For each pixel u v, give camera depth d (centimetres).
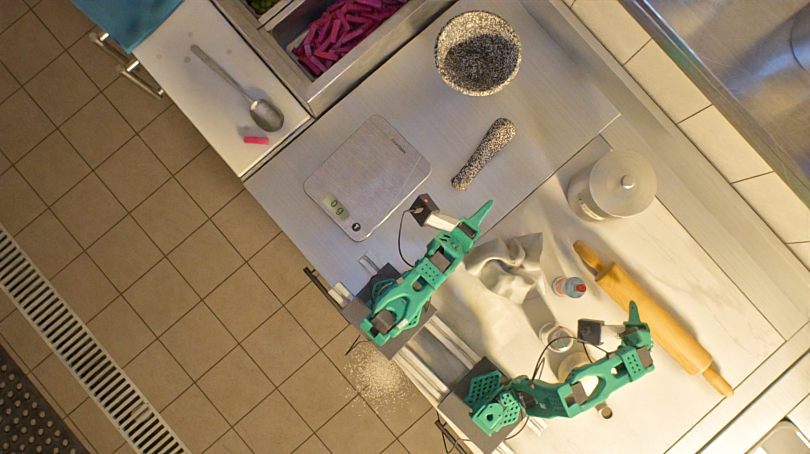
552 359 122.7
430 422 210.1
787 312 123.5
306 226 124.5
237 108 126.1
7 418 209.4
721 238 124.5
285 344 211.9
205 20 127.4
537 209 124.8
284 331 212.2
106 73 218.4
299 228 124.4
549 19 122.4
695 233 124.5
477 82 122.0
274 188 125.0
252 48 128.7
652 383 122.4
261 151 125.5
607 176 109.5
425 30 127.4
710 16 56.7
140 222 214.7
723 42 56.6
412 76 126.7
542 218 124.7
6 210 214.9
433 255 102.5
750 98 56.2
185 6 127.6
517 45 116.5
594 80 125.2
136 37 125.4
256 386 210.8
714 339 123.1
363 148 123.8
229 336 212.1
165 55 126.9
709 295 123.7
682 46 57.0
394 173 123.4
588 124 126.1
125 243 214.2
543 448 121.5
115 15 126.4
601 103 126.4
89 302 212.7
